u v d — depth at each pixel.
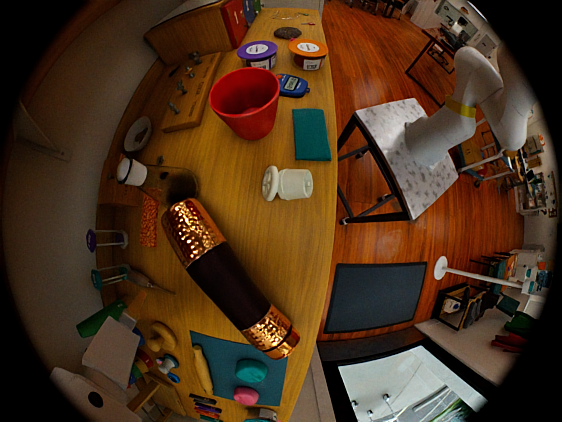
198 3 0.155
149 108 0.308
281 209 0.265
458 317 0.699
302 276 0.254
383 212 1.032
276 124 0.280
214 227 0.223
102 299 0.215
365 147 0.877
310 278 0.253
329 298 0.997
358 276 0.996
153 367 0.239
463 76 0.096
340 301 0.985
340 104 1.125
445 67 1.177
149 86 0.302
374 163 1.067
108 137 0.238
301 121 0.265
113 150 0.256
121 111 0.251
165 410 0.172
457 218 0.976
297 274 0.254
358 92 1.133
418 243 0.991
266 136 0.278
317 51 0.241
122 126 0.263
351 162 1.076
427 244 0.984
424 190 0.374
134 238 0.274
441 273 0.926
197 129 0.288
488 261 0.859
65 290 0.108
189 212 0.203
